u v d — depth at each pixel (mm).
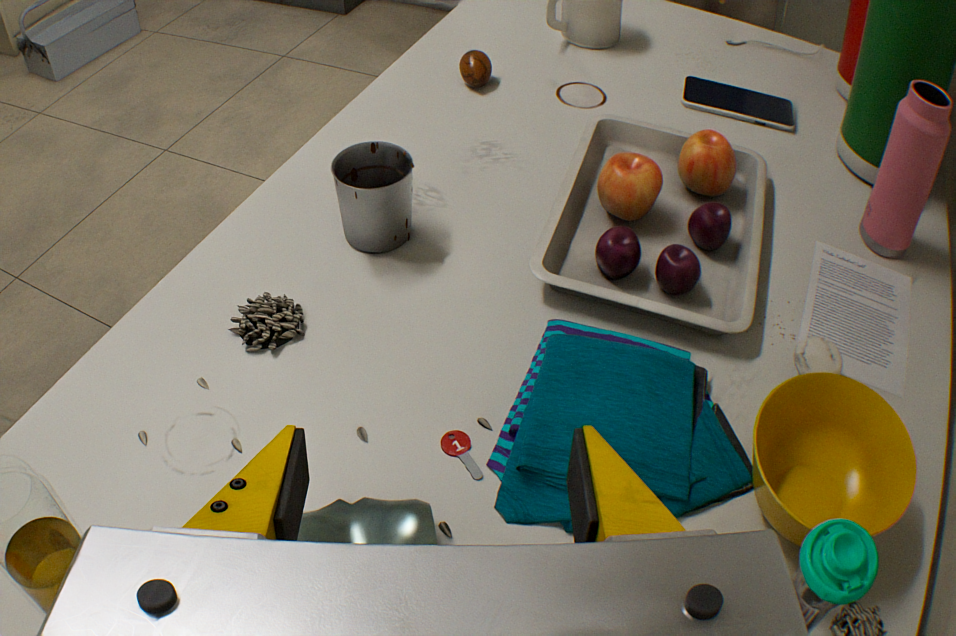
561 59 1032
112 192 2236
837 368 576
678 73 979
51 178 2339
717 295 692
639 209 747
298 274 797
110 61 2848
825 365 580
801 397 531
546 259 730
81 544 127
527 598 107
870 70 702
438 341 709
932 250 678
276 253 824
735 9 1749
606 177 759
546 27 1104
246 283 798
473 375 676
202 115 2462
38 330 1875
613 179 750
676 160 842
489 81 1010
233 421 678
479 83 983
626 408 583
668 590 103
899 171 622
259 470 170
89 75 2793
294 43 2730
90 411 707
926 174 601
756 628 93
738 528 523
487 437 628
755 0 1692
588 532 148
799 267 699
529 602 106
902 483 448
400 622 107
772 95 920
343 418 665
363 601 111
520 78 1007
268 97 2484
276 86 2527
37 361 1801
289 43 2735
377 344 717
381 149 795
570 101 955
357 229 785
